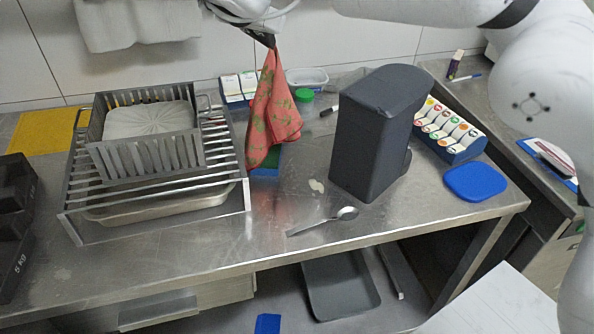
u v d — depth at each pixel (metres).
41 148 0.999
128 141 0.702
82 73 1.103
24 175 0.870
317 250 0.790
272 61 0.749
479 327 0.649
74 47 1.049
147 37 0.997
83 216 0.751
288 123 0.839
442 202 0.884
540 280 1.124
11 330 1.310
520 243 1.024
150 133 0.762
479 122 1.095
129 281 0.722
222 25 1.114
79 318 0.753
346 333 1.325
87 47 0.983
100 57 1.085
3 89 1.075
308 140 1.044
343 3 0.373
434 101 1.062
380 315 1.375
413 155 1.005
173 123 0.788
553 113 0.281
